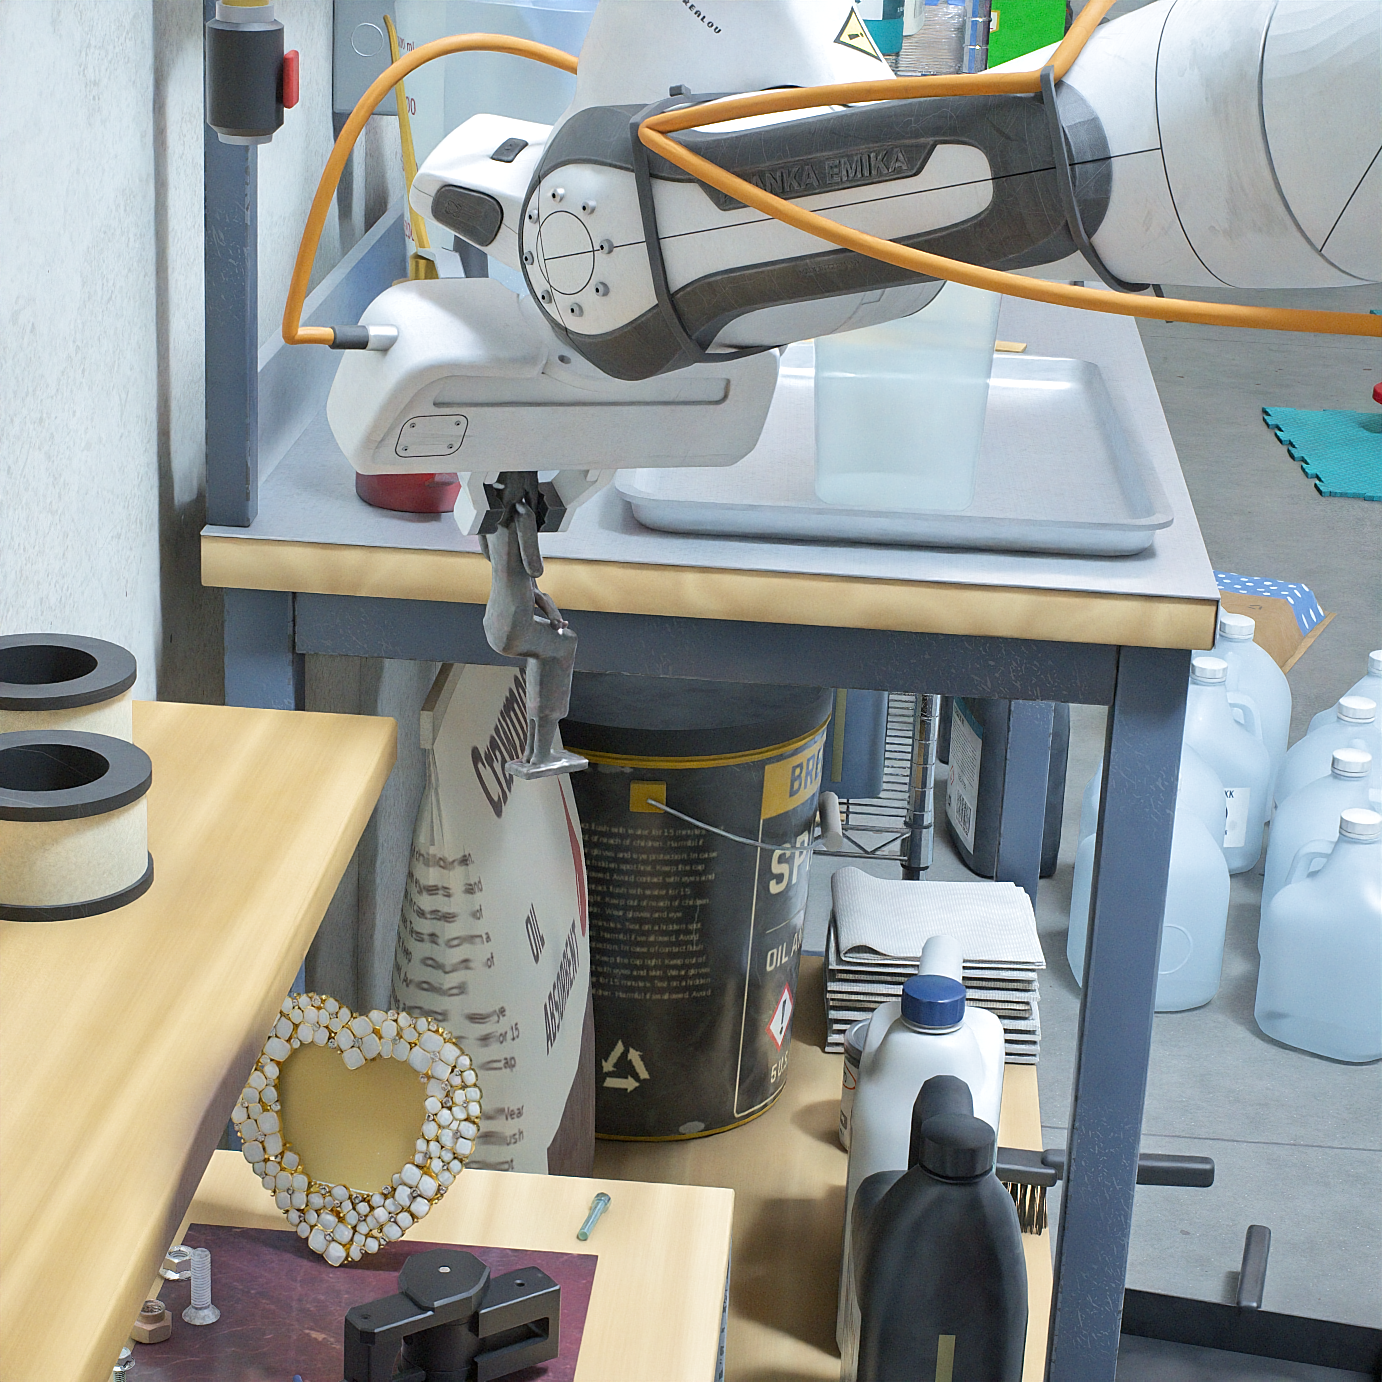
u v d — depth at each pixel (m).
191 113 1.721
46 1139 0.845
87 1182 0.823
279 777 1.114
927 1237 1.874
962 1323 1.887
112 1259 0.785
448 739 1.849
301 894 1.013
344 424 1.275
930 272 0.981
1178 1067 3.138
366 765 1.129
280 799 1.093
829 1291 2.297
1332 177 0.930
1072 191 0.967
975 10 2.795
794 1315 2.262
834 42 1.145
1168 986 3.239
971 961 2.654
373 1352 1.365
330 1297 1.494
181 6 1.679
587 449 1.325
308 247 1.213
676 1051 2.478
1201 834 3.224
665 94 1.172
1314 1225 2.833
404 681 2.687
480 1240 1.555
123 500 1.624
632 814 2.396
